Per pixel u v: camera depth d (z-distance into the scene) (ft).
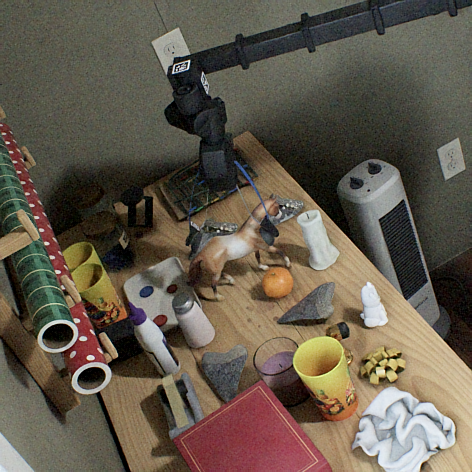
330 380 4.333
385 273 7.295
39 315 3.386
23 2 5.776
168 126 6.660
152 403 5.119
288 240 5.769
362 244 7.205
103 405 5.421
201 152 4.902
